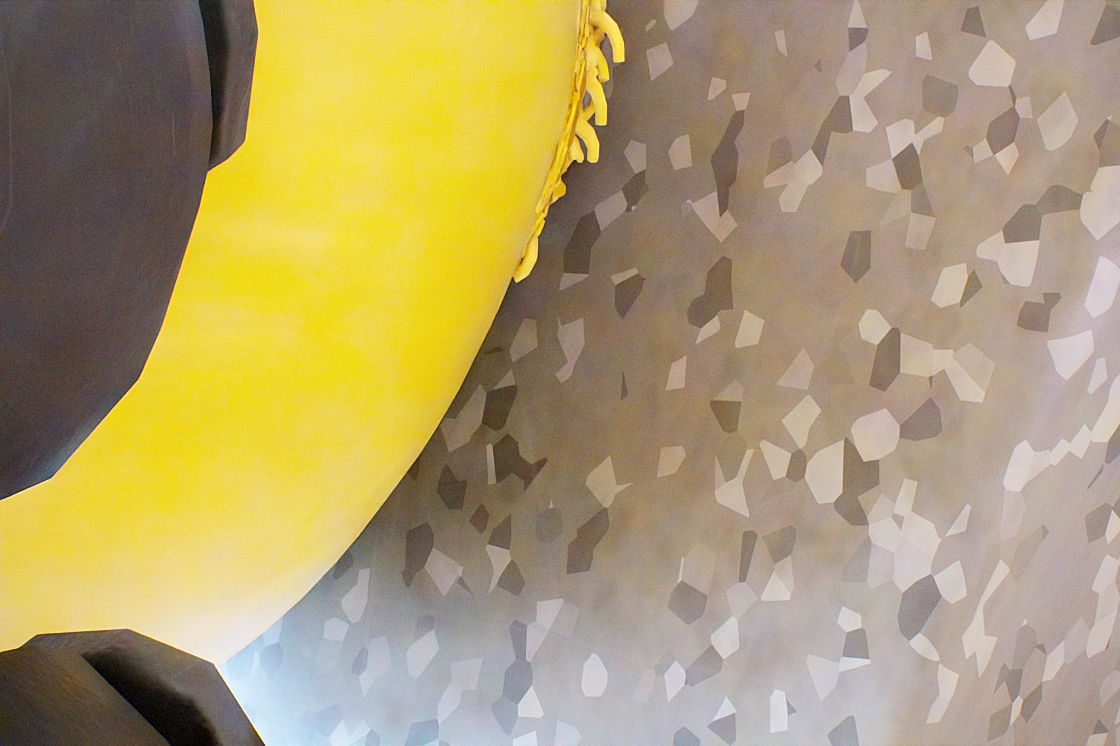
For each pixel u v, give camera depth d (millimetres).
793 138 173
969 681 160
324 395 141
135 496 135
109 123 88
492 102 146
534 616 174
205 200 130
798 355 167
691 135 178
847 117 170
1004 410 158
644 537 171
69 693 99
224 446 137
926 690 157
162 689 104
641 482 172
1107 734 174
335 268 137
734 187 174
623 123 181
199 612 146
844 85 171
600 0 178
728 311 172
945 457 159
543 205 169
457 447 182
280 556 148
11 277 86
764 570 164
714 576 166
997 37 165
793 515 164
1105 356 158
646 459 172
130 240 90
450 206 144
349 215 137
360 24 134
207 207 130
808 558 163
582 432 176
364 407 145
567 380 178
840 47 172
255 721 186
